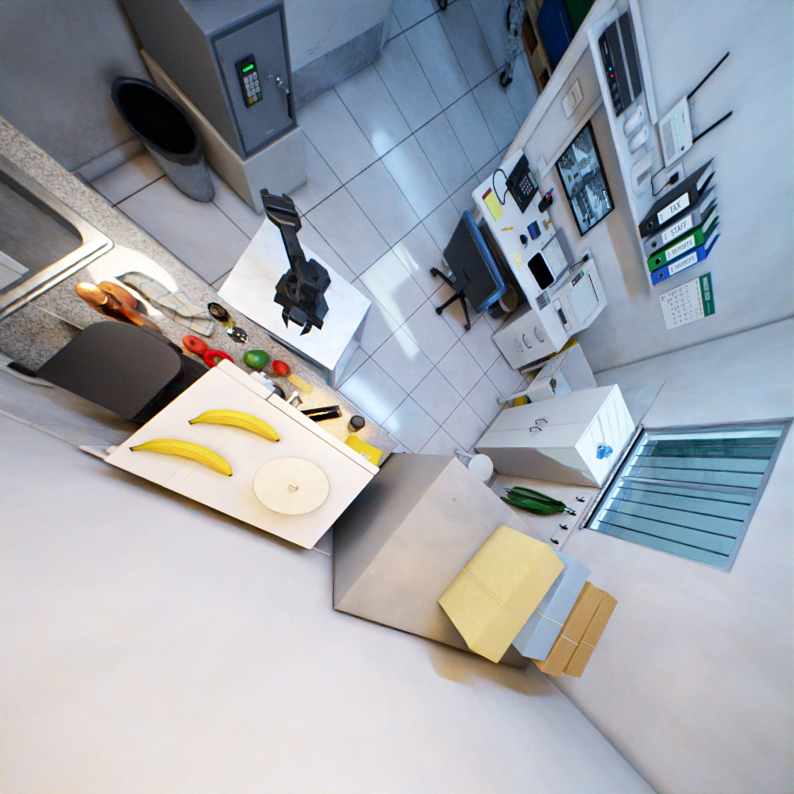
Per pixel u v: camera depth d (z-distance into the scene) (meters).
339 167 1.761
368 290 1.984
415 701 0.537
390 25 1.775
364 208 1.878
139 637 0.327
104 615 0.325
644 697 1.037
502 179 1.713
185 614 0.394
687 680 0.988
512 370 2.884
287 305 0.912
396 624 0.749
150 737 0.254
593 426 1.650
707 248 1.550
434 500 0.745
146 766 0.236
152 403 0.785
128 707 0.264
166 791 0.230
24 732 0.212
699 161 1.400
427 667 0.684
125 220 0.861
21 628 0.267
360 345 2.021
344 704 0.425
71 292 0.830
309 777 0.305
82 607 0.318
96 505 0.481
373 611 0.702
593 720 1.096
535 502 2.016
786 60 1.078
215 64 0.976
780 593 0.969
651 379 2.232
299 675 0.422
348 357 1.882
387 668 0.578
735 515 3.551
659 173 1.510
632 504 4.694
